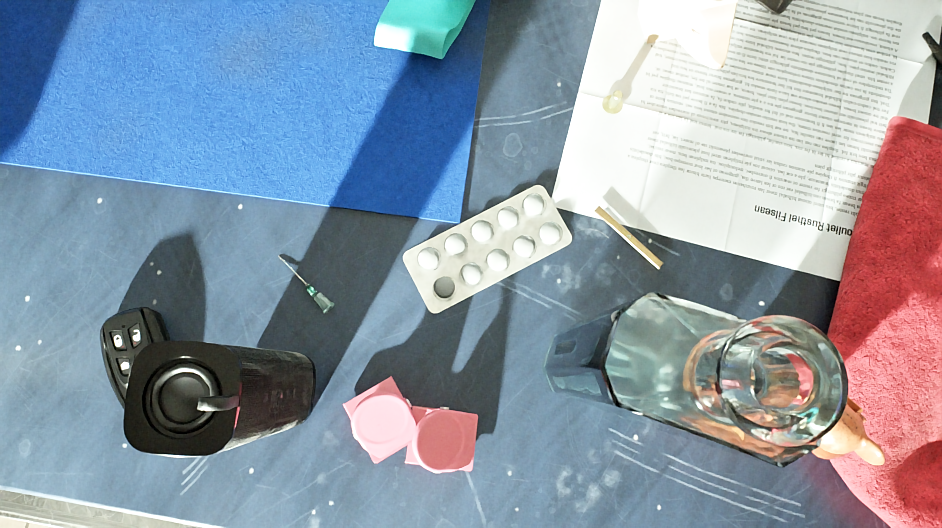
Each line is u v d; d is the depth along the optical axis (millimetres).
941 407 312
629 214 356
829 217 356
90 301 346
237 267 350
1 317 344
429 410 330
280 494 328
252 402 237
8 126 362
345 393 337
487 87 370
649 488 329
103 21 375
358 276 349
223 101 366
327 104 365
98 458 331
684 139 364
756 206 357
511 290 348
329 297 347
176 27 374
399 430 322
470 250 351
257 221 355
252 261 351
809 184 360
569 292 348
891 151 349
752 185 359
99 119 363
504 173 361
